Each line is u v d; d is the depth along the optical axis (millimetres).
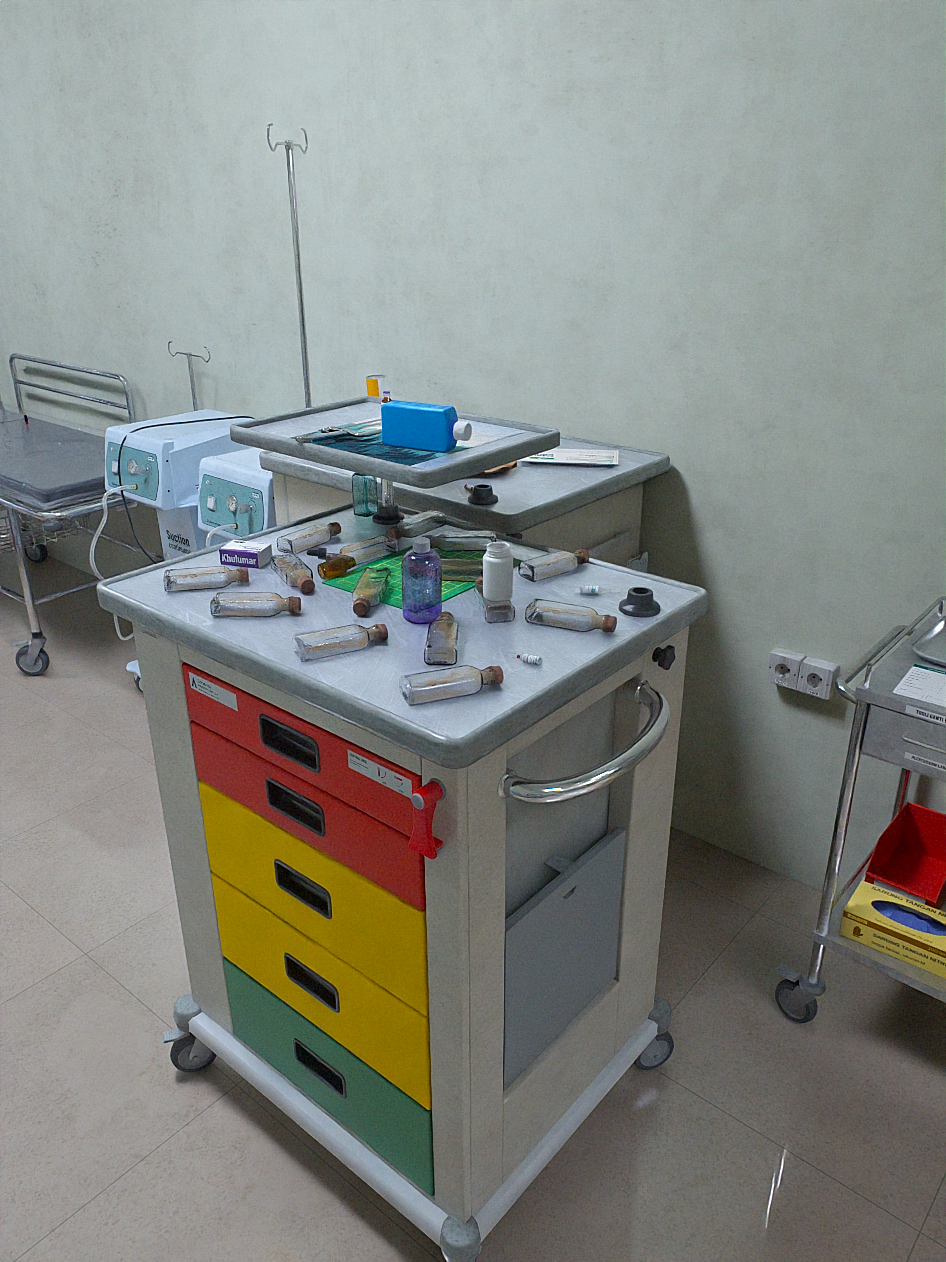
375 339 3038
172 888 2646
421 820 1273
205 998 2002
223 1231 1784
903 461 2131
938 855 2307
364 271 2977
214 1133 1965
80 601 4468
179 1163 1907
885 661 1950
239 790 1631
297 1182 1869
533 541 2203
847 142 2004
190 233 3455
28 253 4200
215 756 1647
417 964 1449
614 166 2346
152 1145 1942
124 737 3368
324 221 3018
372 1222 1797
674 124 2221
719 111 2148
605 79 2293
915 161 1936
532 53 2391
